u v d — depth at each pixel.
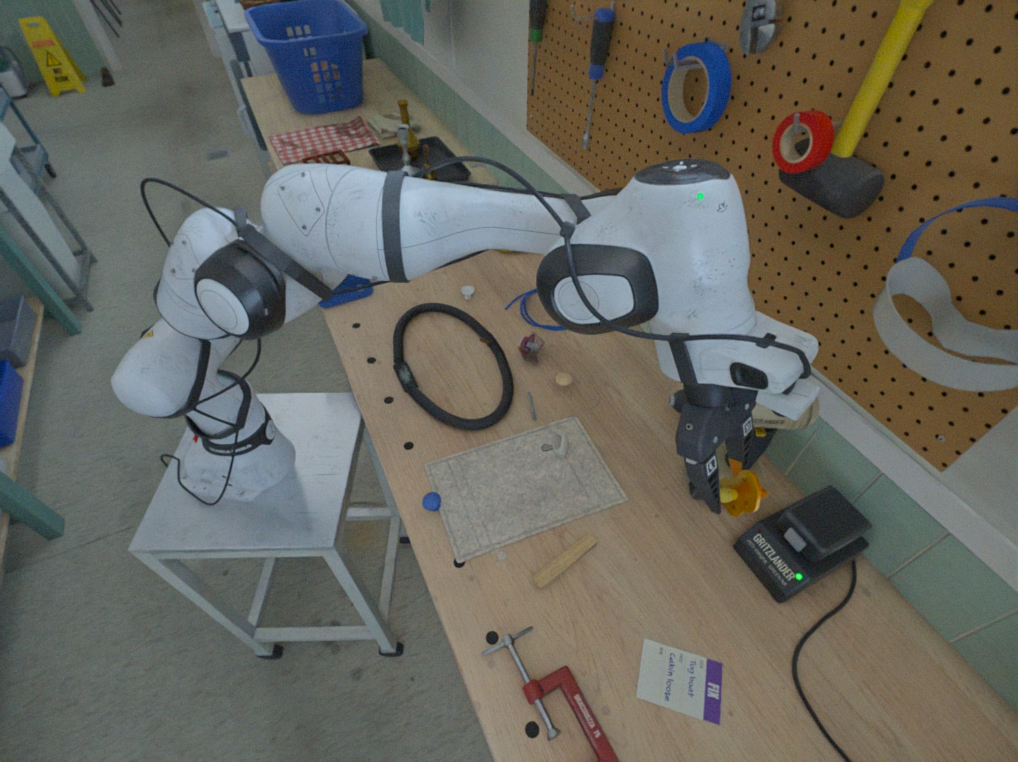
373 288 1.243
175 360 0.775
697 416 0.496
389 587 1.466
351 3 2.477
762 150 0.708
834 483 0.809
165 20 5.972
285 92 2.045
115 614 1.617
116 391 0.756
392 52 2.143
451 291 1.235
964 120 0.498
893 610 0.748
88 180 3.463
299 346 2.408
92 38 4.644
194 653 1.543
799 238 0.701
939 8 0.488
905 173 0.559
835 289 0.678
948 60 0.494
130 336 2.455
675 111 0.779
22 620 1.606
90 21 4.555
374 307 1.196
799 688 0.678
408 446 0.939
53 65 4.345
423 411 0.993
